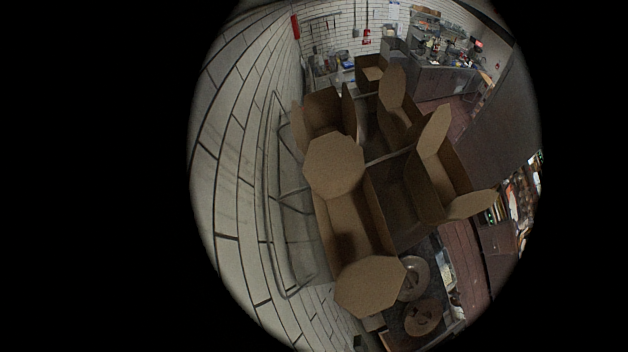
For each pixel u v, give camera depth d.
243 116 0.247
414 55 1.968
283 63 0.681
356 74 0.473
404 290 0.440
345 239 0.218
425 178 0.249
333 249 0.191
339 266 0.181
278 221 0.318
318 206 0.209
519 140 0.645
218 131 0.143
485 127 1.105
